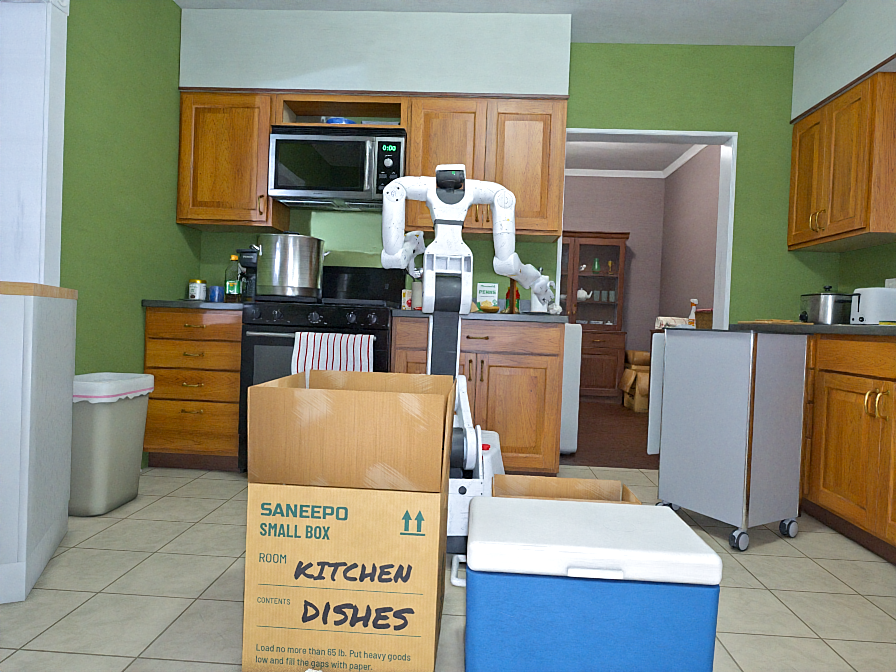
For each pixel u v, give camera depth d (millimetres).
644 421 5383
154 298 3175
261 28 3301
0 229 2342
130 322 2966
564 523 1421
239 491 2797
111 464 2419
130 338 2971
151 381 2636
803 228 3304
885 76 2742
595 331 6520
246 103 3307
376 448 1355
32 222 2335
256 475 1373
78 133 2532
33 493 1742
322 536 1371
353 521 1367
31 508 1726
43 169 2334
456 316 2392
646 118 3527
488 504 1546
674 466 2578
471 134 3255
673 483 2580
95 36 2616
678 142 3655
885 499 2159
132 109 2910
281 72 3300
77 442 2354
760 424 2319
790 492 2440
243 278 3647
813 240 3223
